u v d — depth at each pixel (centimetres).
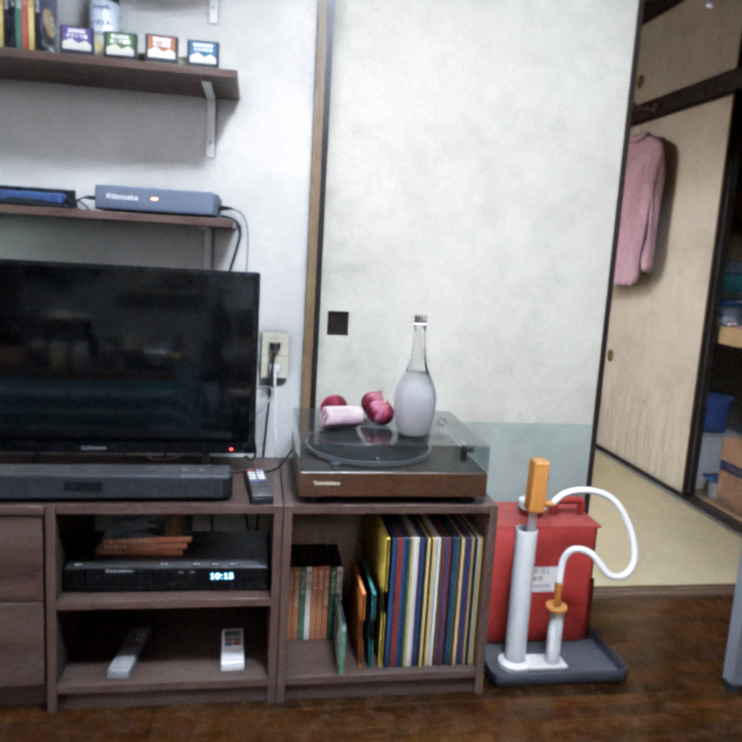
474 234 194.4
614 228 200.2
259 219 183.0
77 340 158.0
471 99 188.5
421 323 156.1
